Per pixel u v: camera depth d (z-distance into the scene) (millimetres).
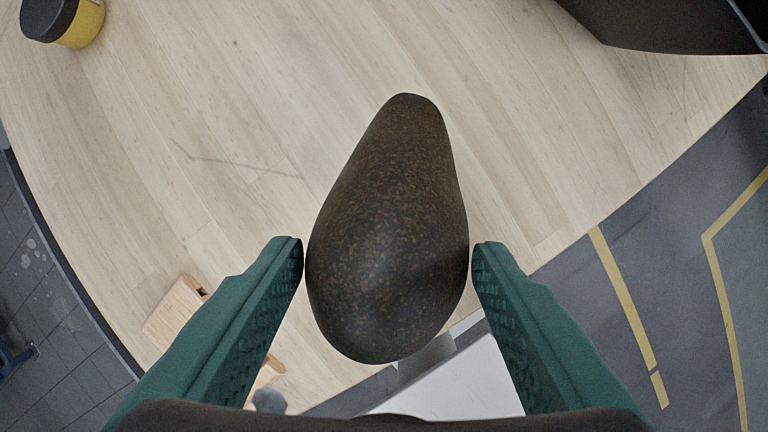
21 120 276
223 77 280
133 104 280
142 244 298
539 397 66
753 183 1186
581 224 304
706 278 1238
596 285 1222
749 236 1217
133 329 310
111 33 270
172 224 296
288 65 281
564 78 287
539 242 306
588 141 294
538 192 300
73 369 1239
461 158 294
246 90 283
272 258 109
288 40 278
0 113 274
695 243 1214
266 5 273
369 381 1251
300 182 294
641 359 1278
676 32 176
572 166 297
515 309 86
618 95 289
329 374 319
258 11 273
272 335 95
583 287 1222
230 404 63
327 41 279
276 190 295
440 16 278
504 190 299
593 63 285
